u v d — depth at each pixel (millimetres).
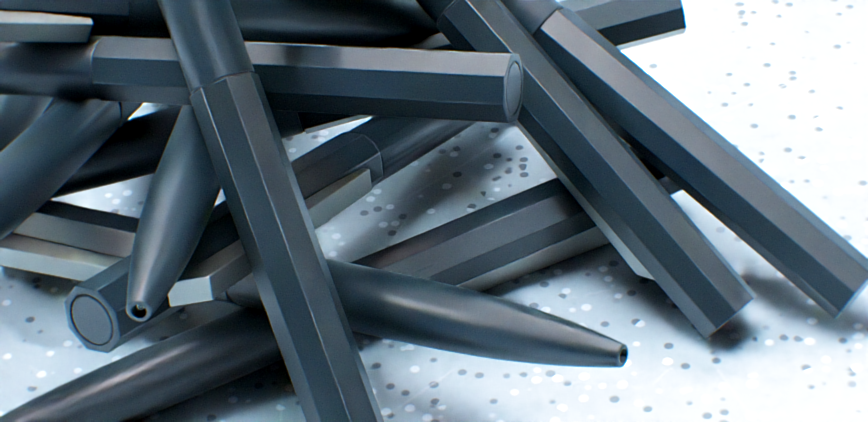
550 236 360
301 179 349
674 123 352
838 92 400
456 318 322
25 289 376
